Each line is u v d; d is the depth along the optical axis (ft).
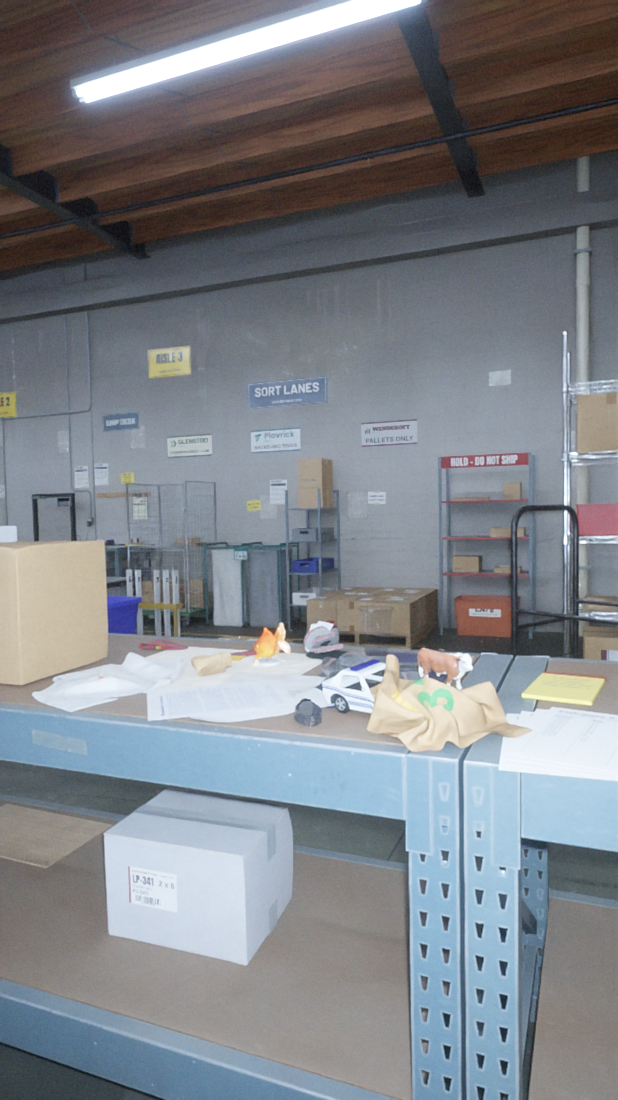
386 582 24.897
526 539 23.009
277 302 25.810
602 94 18.655
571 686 4.578
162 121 19.168
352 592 23.495
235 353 26.584
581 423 11.870
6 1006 4.578
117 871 5.147
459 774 3.388
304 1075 3.880
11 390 30.808
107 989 4.615
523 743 3.543
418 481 24.242
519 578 23.169
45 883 5.969
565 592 12.106
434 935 3.449
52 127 20.186
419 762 3.412
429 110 18.420
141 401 28.302
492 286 22.924
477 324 23.176
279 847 5.358
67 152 20.411
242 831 5.150
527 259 22.469
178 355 27.517
